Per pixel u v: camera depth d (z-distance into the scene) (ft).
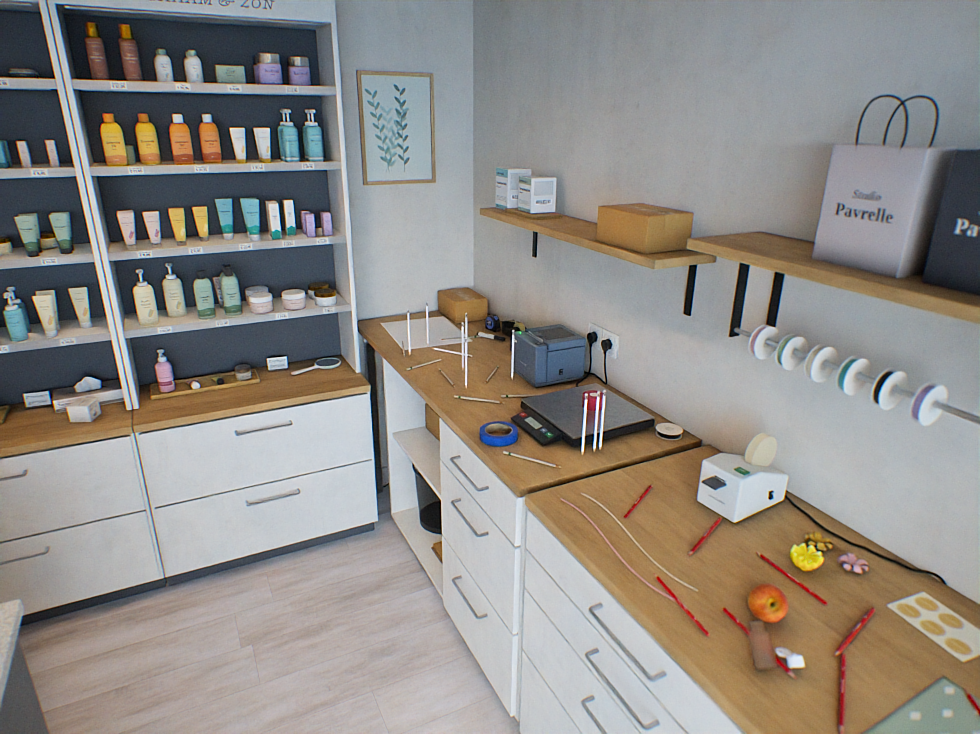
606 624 4.505
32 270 7.668
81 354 8.187
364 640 7.737
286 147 7.854
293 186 8.663
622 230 5.882
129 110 7.581
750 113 5.207
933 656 3.793
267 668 7.339
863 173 3.893
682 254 5.679
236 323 8.133
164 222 8.120
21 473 7.151
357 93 8.749
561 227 6.947
